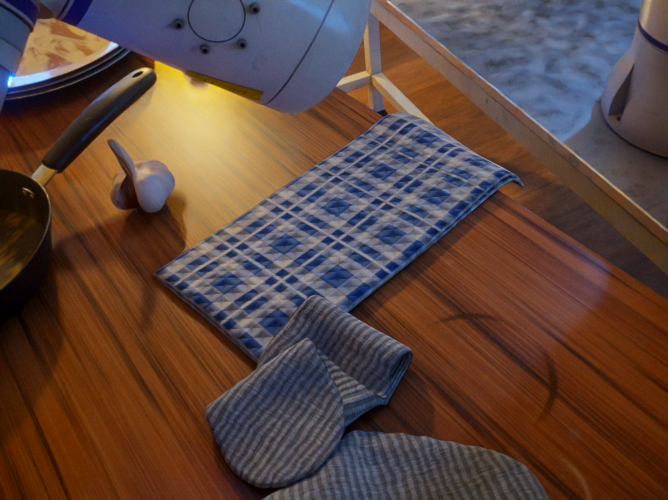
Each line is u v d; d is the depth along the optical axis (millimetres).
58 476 415
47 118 726
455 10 1004
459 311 474
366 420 420
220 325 481
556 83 835
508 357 442
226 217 575
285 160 624
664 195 671
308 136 647
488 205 550
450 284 493
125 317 505
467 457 390
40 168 594
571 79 838
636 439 391
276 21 322
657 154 713
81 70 736
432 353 451
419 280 499
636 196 674
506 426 407
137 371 467
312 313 459
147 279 531
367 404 415
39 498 406
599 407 409
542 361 437
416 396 429
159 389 454
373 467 392
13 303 505
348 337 444
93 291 528
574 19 947
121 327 498
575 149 738
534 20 957
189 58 331
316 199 572
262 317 482
